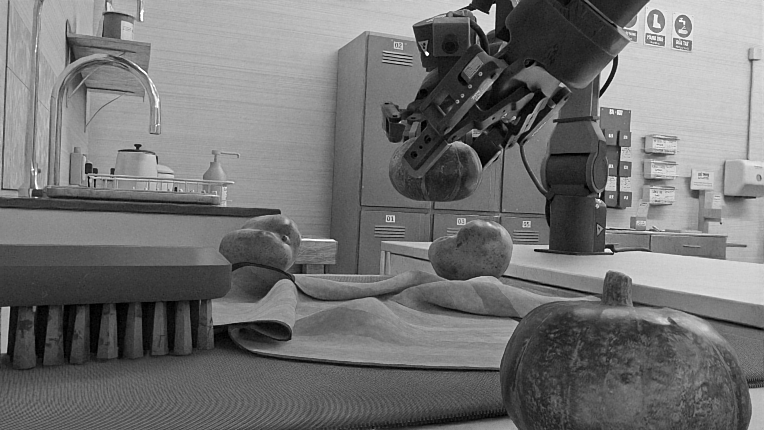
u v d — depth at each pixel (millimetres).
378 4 3710
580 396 174
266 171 3511
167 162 3329
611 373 172
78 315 279
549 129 3590
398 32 3759
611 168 4260
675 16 4480
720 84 4651
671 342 175
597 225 982
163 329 297
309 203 3601
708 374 173
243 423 212
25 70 1244
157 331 296
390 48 3242
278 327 361
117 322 316
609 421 170
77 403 226
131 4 3245
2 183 1071
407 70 3278
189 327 305
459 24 637
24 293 258
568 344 182
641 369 171
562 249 961
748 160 4581
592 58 429
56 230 682
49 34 1594
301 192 3583
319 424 215
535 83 468
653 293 538
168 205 718
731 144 4706
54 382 253
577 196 963
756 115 4785
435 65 716
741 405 177
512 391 193
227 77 3423
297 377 275
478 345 354
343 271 3399
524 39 433
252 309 425
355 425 217
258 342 339
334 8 3619
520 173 3533
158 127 1378
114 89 2878
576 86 446
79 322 279
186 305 305
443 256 577
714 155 4651
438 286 469
